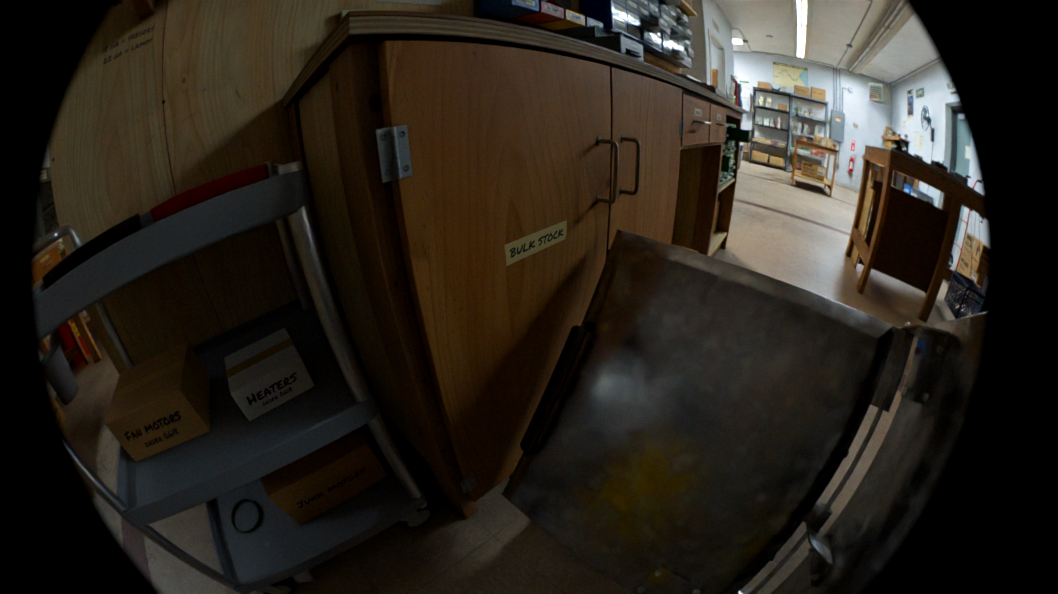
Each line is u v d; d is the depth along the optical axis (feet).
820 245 6.217
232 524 1.262
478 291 1.365
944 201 2.594
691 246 4.974
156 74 0.955
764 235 6.888
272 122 1.757
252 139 1.693
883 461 0.559
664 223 2.686
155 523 1.076
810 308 1.049
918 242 3.259
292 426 1.200
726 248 6.255
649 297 1.596
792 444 0.950
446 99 0.997
